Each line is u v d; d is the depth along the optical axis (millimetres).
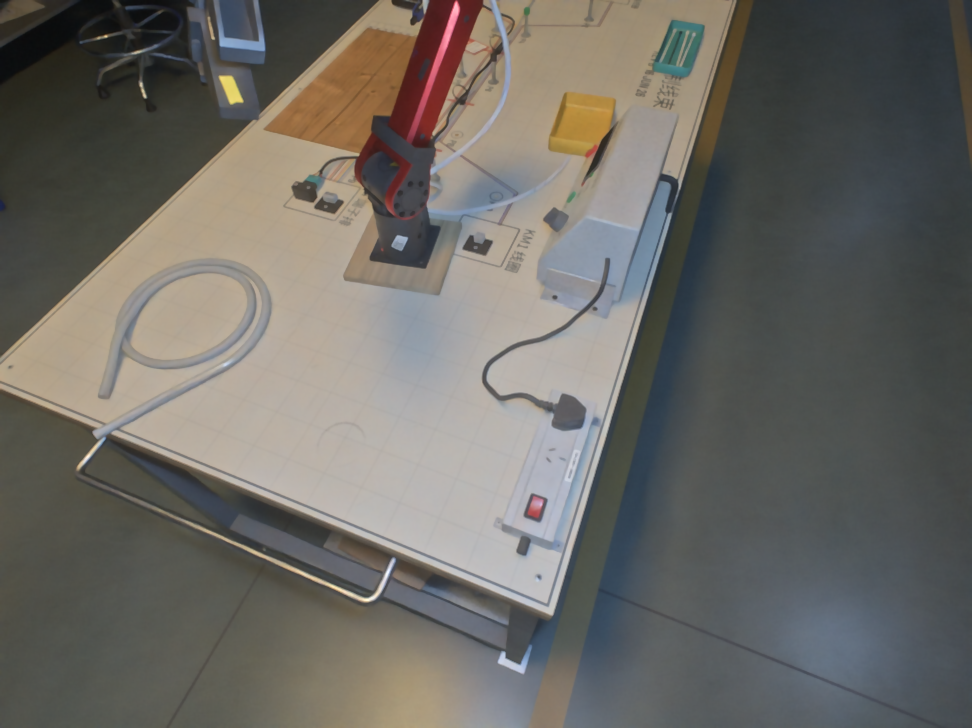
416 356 749
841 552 1419
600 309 787
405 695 1255
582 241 716
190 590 1387
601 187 713
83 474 751
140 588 1392
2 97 2638
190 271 830
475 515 626
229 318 790
